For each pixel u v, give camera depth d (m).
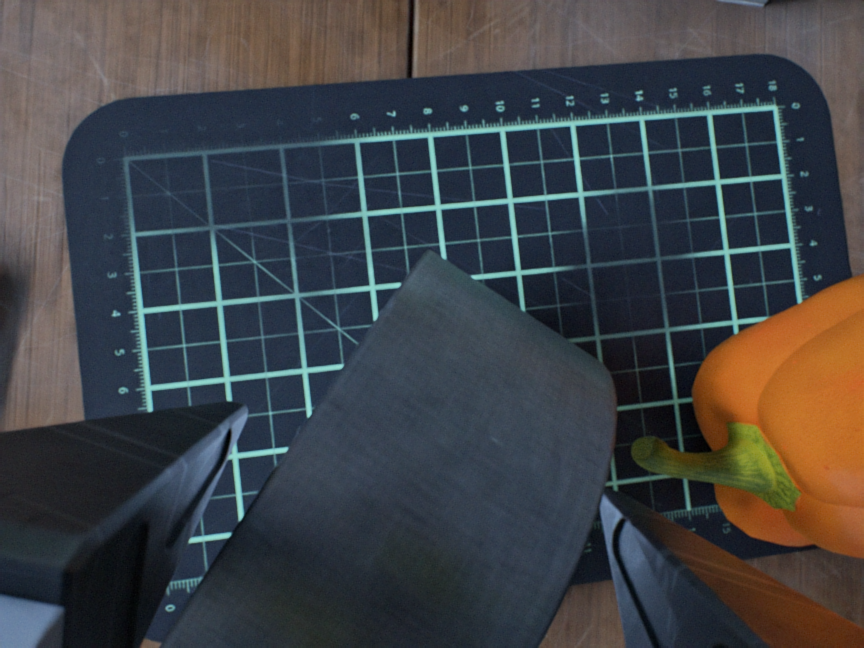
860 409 0.138
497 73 0.207
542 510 0.094
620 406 0.206
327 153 0.201
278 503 0.086
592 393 0.113
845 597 0.214
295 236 0.199
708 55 0.216
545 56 0.211
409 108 0.204
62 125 0.196
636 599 0.095
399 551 0.088
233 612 0.087
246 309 0.197
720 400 0.173
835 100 0.220
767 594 0.082
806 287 0.214
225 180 0.198
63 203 0.195
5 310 0.192
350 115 0.202
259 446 0.196
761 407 0.157
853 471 0.139
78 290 0.192
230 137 0.198
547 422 0.102
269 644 0.087
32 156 0.195
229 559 0.086
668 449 0.167
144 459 0.073
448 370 0.100
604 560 0.204
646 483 0.206
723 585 0.081
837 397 0.140
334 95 0.202
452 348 0.103
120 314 0.193
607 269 0.208
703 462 0.170
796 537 0.175
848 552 0.156
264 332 0.197
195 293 0.196
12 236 0.193
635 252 0.209
